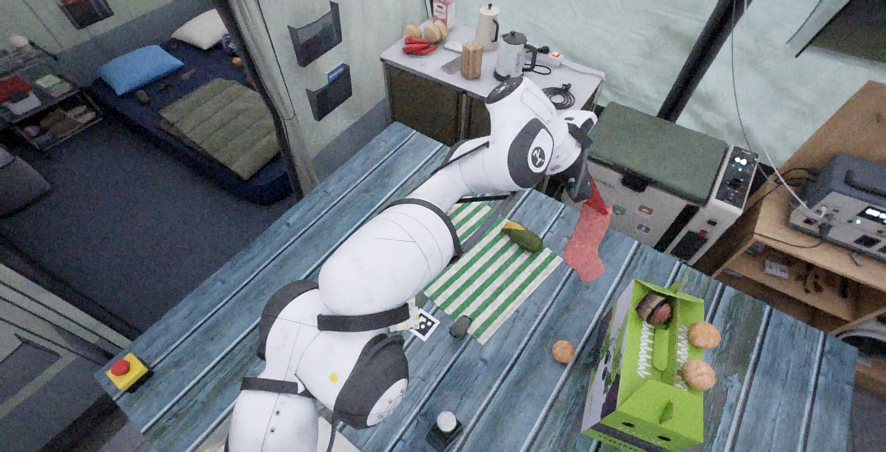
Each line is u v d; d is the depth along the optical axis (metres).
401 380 0.483
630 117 1.884
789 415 1.036
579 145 0.711
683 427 0.784
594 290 1.248
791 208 1.662
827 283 1.760
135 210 2.539
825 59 1.572
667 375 0.824
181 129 2.603
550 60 1.986
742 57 1.743
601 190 1.865
